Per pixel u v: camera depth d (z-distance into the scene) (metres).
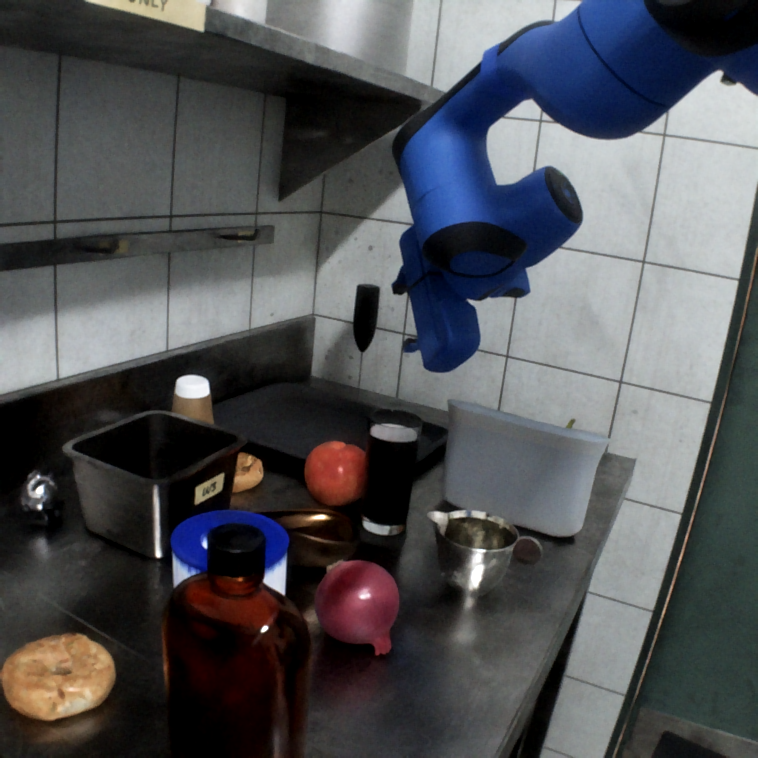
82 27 0.539
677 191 1.005
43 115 0.719
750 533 1.166
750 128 0.935
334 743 0.488
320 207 1.287
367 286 1.155
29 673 0.473
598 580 1.206
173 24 0.520
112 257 0.853
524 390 1.192
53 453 0.828
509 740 0.513
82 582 0.637
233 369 1.135
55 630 0.563
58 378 0.832
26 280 0.756
